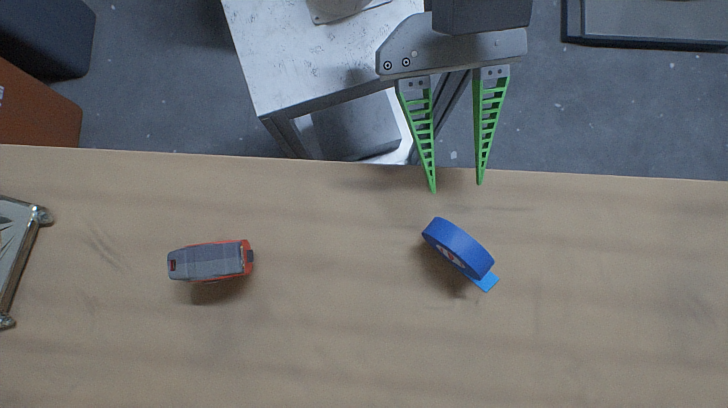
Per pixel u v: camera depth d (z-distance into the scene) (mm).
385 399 480
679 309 492
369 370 484
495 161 1433
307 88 566
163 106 1459
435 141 1442
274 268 499
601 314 492
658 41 1440
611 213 506
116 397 481
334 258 500
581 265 499
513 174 512
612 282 496
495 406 479
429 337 489
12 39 1183
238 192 510
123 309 493
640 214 506
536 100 1460
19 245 483
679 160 1433
